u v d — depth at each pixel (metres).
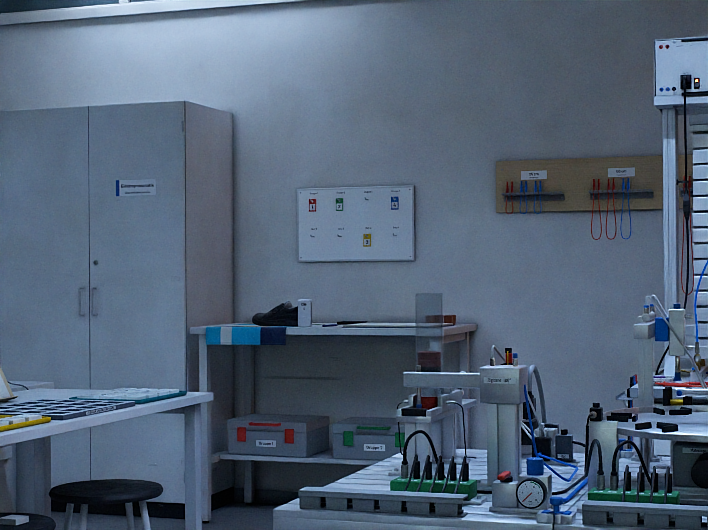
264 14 6.518
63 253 6.256
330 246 6.383
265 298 6.512
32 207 6.313
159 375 6.089
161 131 6.089
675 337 2.236
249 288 6.540
